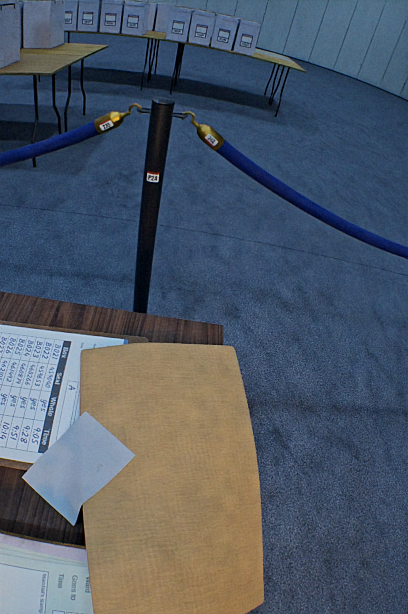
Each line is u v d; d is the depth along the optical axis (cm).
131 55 567.8
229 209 226.5
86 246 176.6
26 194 199.0
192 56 657.6
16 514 33.6
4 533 28.9
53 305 55.1
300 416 134.5
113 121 68.1
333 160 343.2
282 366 149.7
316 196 269.6
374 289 201.5
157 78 451.4
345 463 123.3
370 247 234.4
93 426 41.9
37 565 29.9
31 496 35.5
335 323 174.3
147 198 83.1
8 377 44.6
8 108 297.8
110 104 336.3
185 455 41.8
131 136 282.1
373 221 264.5
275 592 88.2
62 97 336.3
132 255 178.4
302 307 177.2
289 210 242.9
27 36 215.5
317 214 85.5
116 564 29.2
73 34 736.5
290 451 123.6
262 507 107.6
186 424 44.7
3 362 45.9
